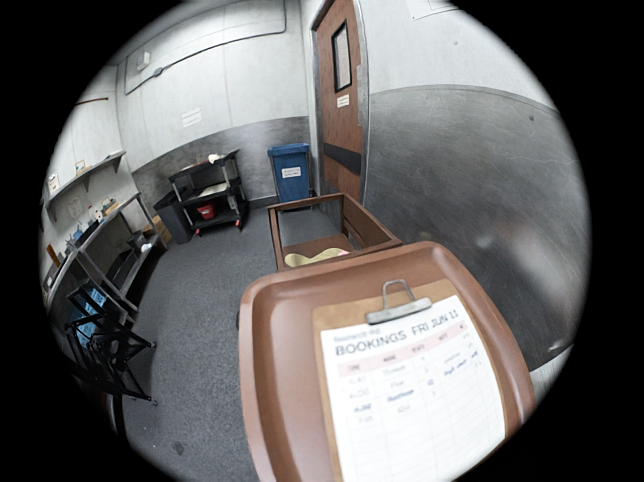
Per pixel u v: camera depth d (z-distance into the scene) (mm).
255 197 2058
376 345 152
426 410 80
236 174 1725
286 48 896
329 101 970
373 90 439
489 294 220
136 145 1017
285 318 191
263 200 2110
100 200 703
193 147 1402
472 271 274
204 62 741
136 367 484
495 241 204
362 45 316
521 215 132
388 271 235
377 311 180
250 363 131
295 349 160
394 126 427
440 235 373
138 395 252
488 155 171
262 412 93
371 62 353
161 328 816
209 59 737
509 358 72
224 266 1344
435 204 370
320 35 587
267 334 172
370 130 571
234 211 1819
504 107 78
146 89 596
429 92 233
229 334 866
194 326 881
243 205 1925
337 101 843
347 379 127
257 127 1494
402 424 76
